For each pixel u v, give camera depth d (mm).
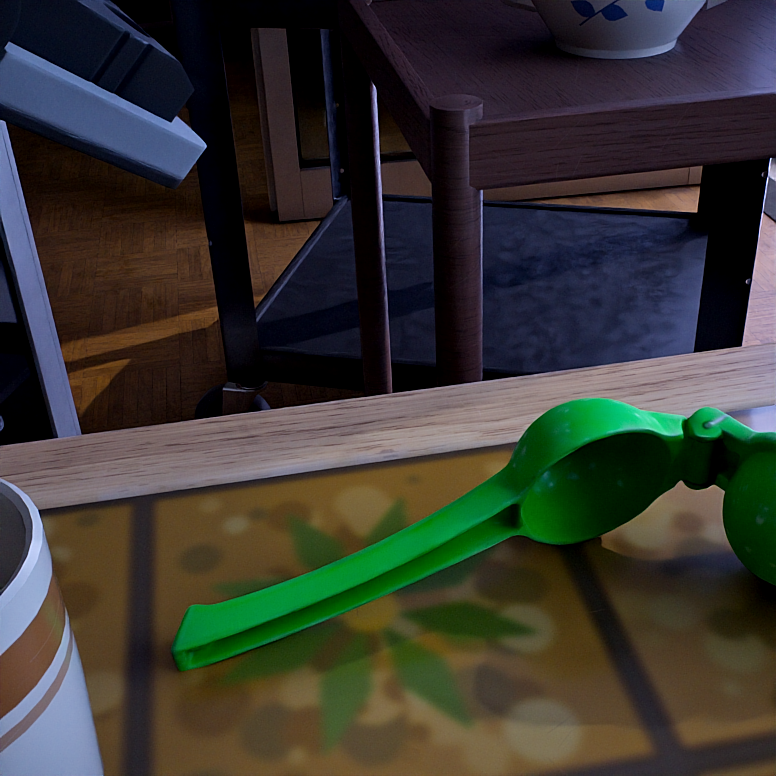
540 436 369
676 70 727
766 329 1841
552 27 766
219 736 332
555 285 1589
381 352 1107
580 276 1610
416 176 2282
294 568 396
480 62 762
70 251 2231
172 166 132
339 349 1454
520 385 494
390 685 347
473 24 853
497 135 593
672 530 405
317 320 1526
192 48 1238
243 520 421
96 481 445
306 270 1664
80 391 1763
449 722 333
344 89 968
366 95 963
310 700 343
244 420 479
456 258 629
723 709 333
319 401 1707
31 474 451
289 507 427
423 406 482
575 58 761
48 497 438
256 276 2096
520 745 325
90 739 297
